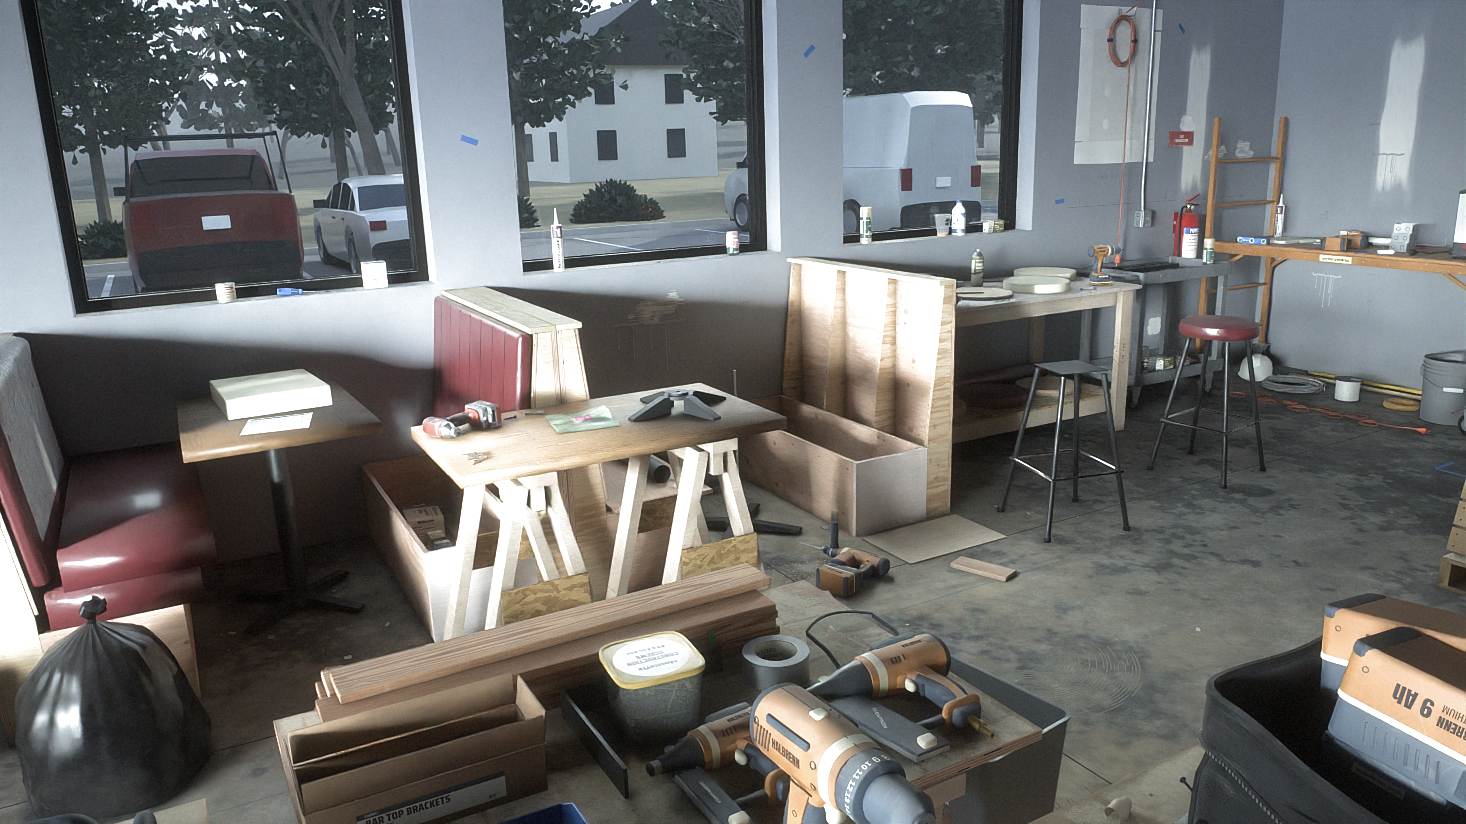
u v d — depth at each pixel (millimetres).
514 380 3575
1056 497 4856
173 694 2753
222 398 3680
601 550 3848
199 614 3865
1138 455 5446
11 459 2930
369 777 1354
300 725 1687
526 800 1479
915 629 3597
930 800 752
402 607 3885
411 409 4616
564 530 3102
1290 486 4903
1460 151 6151
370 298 4426
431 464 4684
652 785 1506
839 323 5143
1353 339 6912
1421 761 731
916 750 1526
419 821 1410
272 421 3553
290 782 1533
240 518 4352
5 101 3645
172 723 2721
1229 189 7081
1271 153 7222
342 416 3574
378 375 4512
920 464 4545
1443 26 6121
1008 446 5672
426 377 4619
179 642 3178
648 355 5144
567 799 1479
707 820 1424
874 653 1729
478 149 4518
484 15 4409
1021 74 6116
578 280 4878
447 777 1417
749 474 5208
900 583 3972
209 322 4134
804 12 5166
